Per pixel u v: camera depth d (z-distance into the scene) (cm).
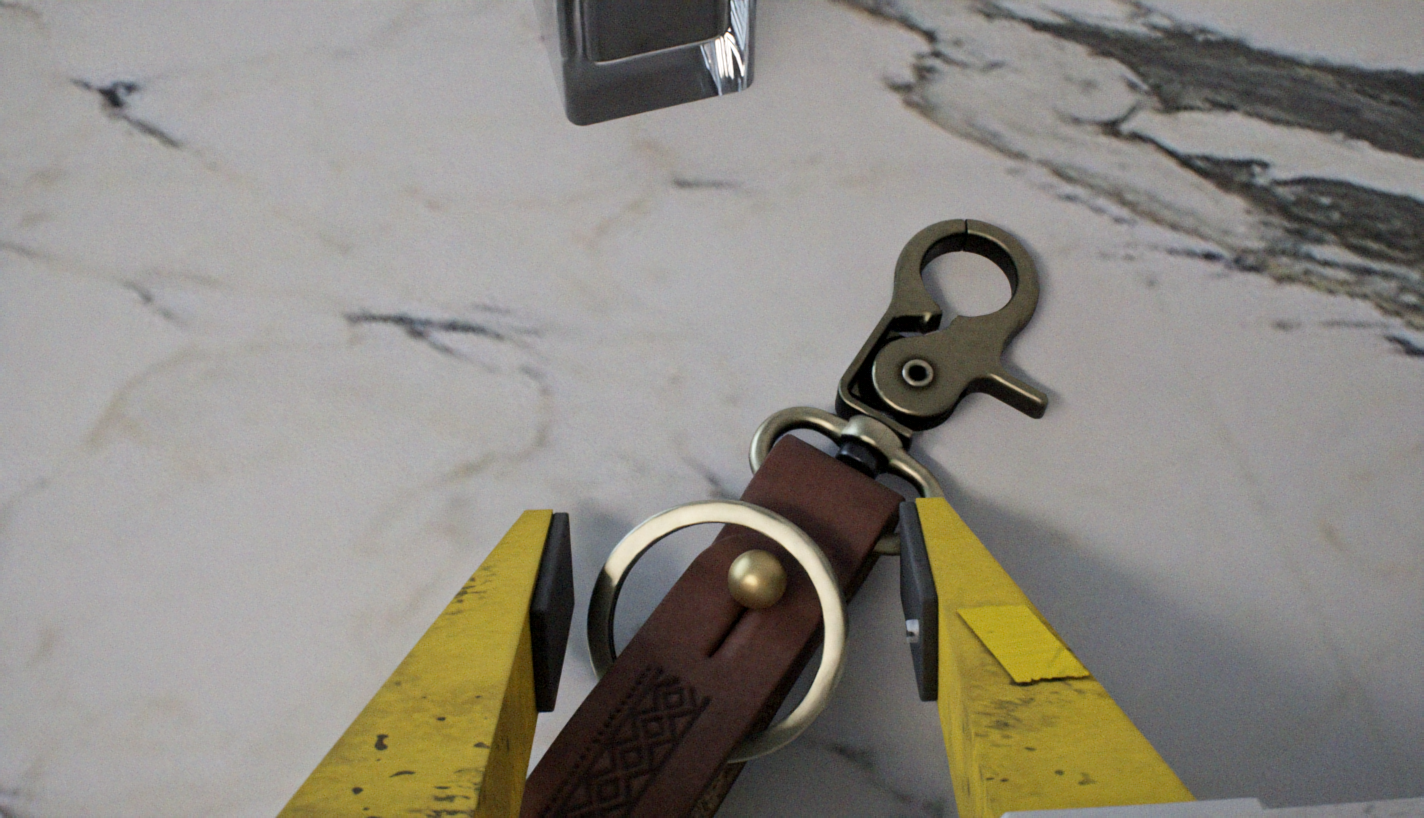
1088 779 17.9
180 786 25.2
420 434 27.4
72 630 26.1
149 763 25.3
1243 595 26.6
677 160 29.4
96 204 29.0
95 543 26.6
